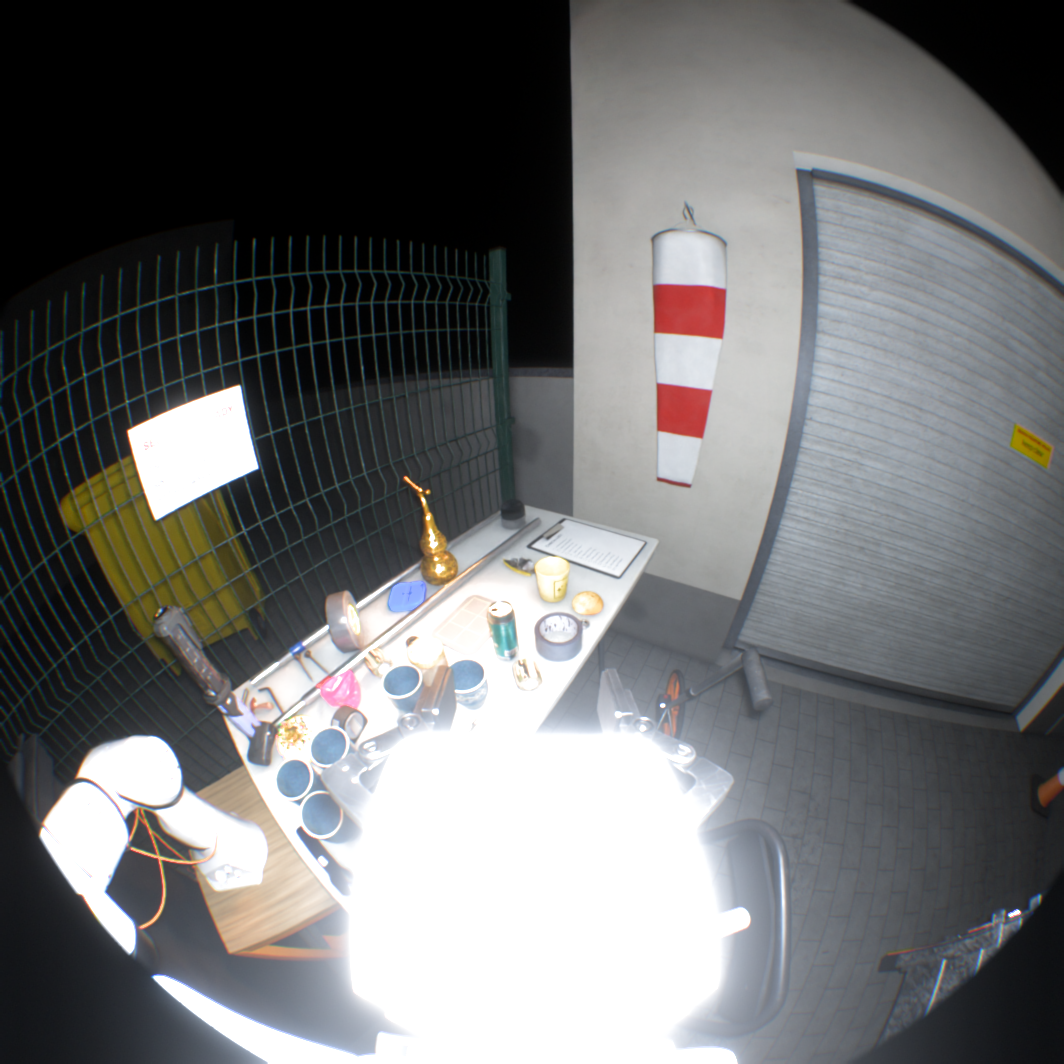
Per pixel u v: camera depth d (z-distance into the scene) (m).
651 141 0.636
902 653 1.066
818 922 0.384
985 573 0.703
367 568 2.211
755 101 0.364
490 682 0.637
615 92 0.534
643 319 1.021
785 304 0.763
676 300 0.836
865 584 1.093
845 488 1.017
